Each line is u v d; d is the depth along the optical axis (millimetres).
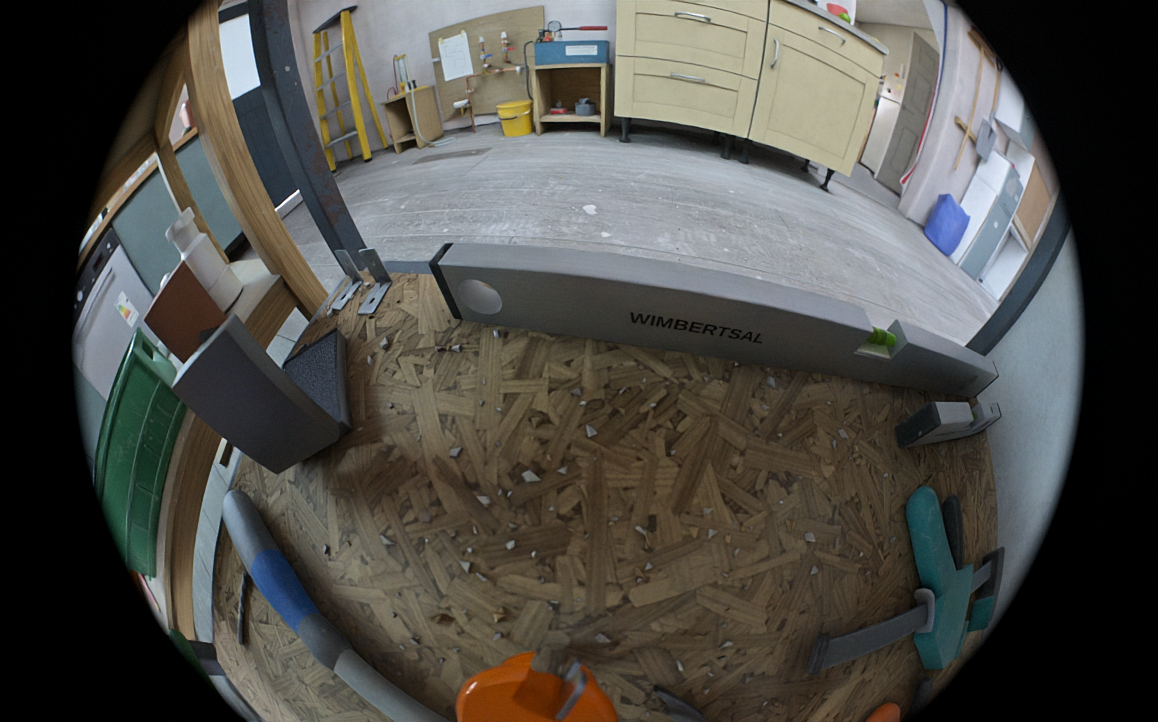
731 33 593
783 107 771
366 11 696
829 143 797
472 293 186
